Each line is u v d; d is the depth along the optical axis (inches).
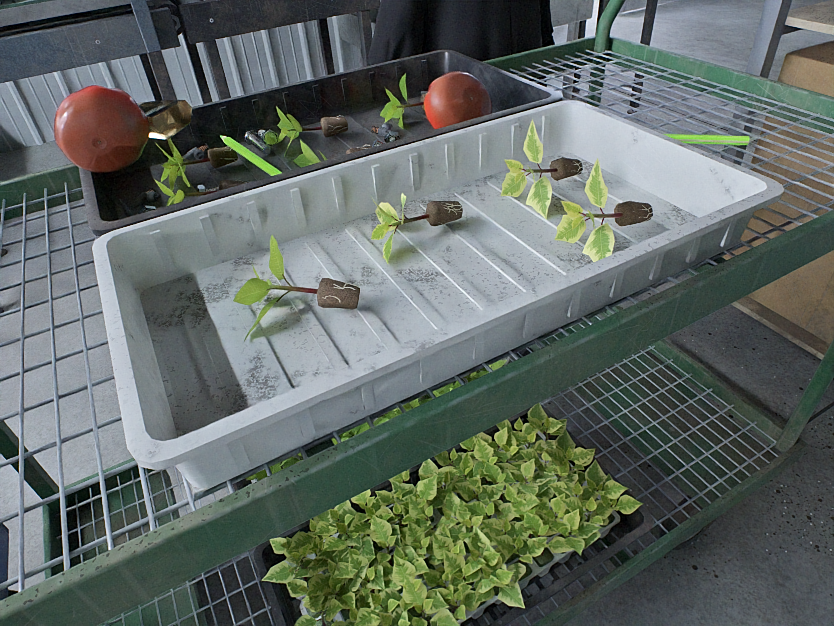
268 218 21.66
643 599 40.96
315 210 22.44
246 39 129.72
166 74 67.69
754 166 25.27
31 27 61.18
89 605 12.10
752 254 18.82
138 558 12.06
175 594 34.81
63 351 66.79
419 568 29.94
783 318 56.25
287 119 28.62
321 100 31.81
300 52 137.22
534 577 33.00
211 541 12.93
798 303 54.34
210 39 67.97
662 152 22.54
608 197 23.62
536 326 16.88
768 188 18.87
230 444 13.22
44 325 70.95
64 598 11.62
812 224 19.98
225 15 67.35
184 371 17.14
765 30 44.94
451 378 16.51
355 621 28.63
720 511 35.81
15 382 63.16
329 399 14.06
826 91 45.41
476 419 15.63
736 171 20.04
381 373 13.69
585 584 42.09
